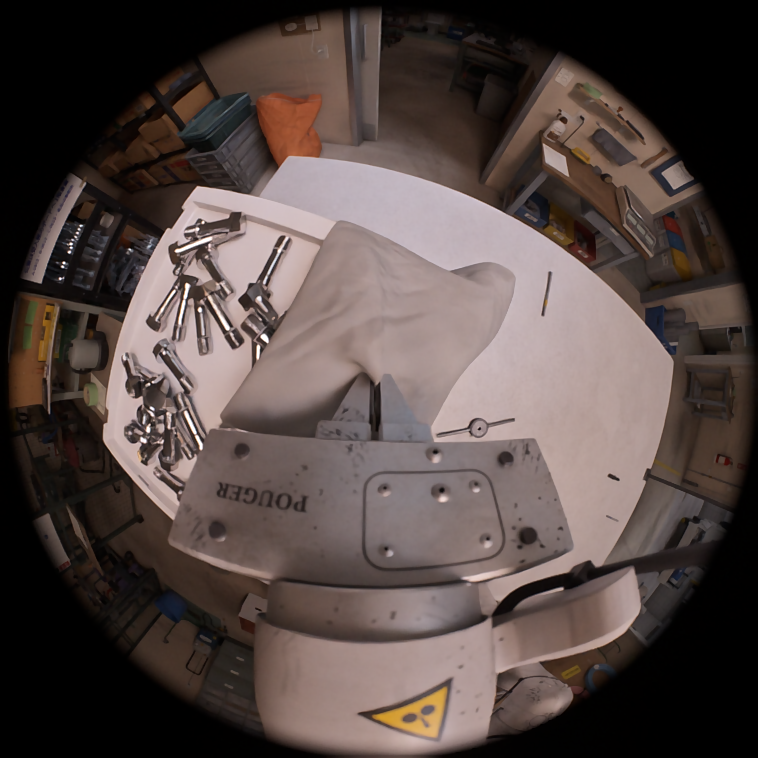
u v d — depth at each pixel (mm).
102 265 488
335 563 55
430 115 1345
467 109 1342
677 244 905
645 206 580
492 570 53
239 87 590
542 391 590
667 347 1310
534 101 477
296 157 535
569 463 605
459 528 65
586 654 614
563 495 611
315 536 61
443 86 1307
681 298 946
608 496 623
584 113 357
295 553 56
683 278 992
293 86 697
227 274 202
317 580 51
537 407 592
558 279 577
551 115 514
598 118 326
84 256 411
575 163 674
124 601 731
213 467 72
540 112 536
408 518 67
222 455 77
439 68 1268
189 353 205
